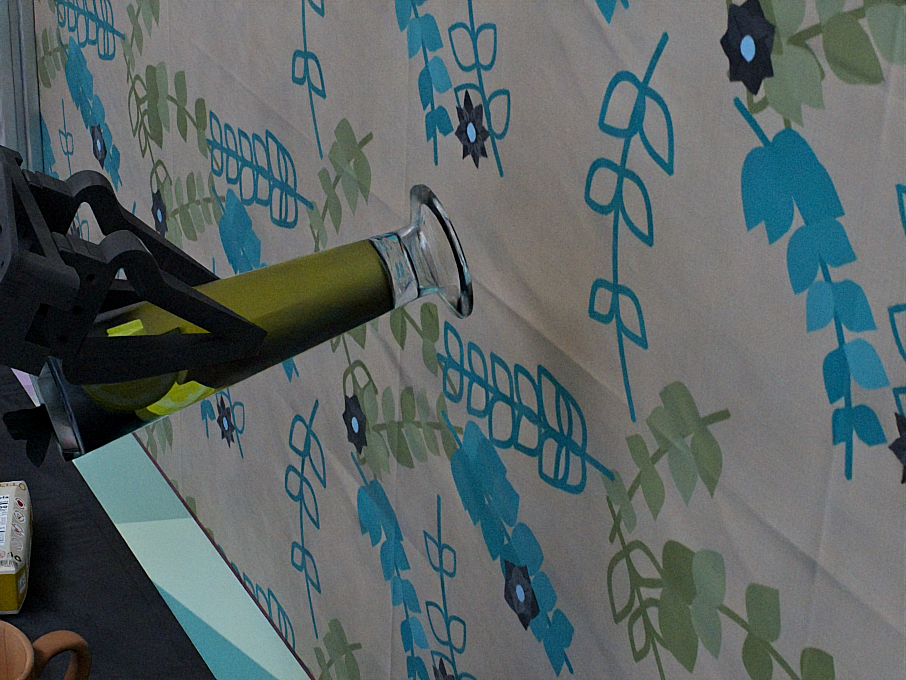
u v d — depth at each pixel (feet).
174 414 4.281
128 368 2.247
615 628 2.641
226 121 3.649
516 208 2.678
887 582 2.079
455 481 3.020
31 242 2.177
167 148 3.991
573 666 2.773
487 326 2.824
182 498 4.340
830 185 2.043
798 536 2.212
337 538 3.522
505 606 2.940
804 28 2.035
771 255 2.161
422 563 3.194
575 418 2.635
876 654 2.120
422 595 3.218
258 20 3.412
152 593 4.024
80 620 3.930
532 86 2.576
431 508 3.121
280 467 3.727
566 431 2.665
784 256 2.139
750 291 2.210
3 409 4.691
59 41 4.562
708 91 2.213
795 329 2.145
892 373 2.007
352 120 3.125
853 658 2.160
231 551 4.092
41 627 3.904
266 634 3.917
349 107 3.126
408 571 3.253
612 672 2.671
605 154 2.440
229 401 3.928
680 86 2.262
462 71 2.749
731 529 2.335
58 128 4.708
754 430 2.253
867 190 1.990
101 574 4.079
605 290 2.501
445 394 2.995
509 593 2.919
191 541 4.211
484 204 2.762
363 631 3.489
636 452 2.505
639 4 2.309
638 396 2.475
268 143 3.476
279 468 3.733
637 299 2.434
